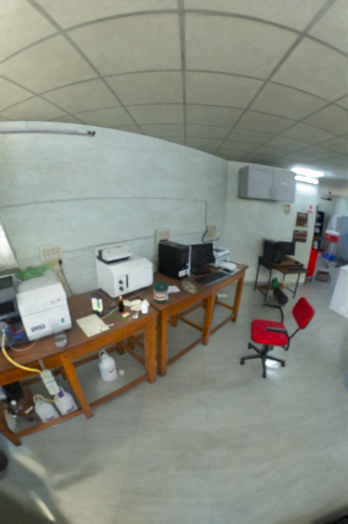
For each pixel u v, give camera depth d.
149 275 1.927
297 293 3.811
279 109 1.157
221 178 3.538
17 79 0.634
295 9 0.215
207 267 2.637
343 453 0.663
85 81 0.888
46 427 1.026
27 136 1.332
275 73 0.716
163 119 1.693
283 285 3.888
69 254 1.946
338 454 0.682
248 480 0.761
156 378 1.891
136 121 1.736
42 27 0.318
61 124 1.521
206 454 1.053
